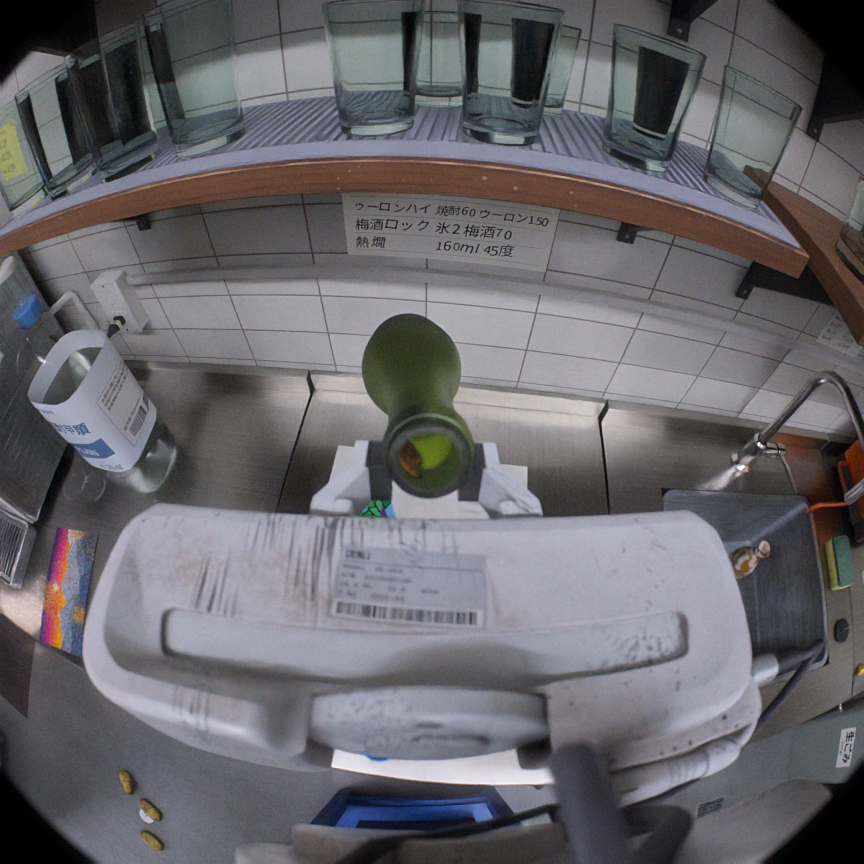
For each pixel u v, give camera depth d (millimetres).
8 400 482
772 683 445
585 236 462
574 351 626
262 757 80
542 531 124
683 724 75
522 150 232
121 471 549
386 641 99
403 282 559
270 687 82
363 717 72
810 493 633
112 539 579
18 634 1089
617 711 79
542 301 557
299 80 328
